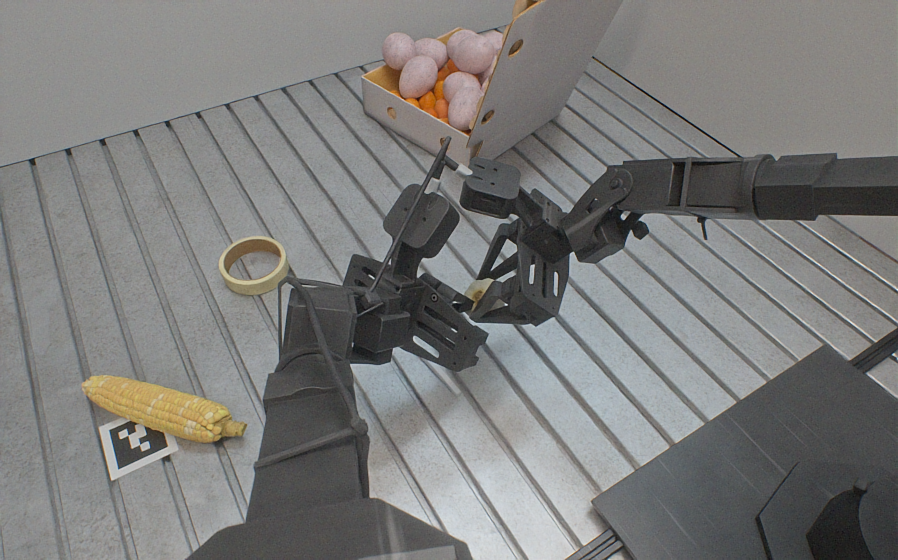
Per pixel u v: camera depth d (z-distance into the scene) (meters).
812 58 0.818
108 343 0.711
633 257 0.830
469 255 0.818
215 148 0.982
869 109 0.781
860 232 0.856
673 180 0.432
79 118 0.932
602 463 0.625
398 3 1.089
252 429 0.642
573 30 0.789
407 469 0.629
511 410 0.663
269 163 0.940
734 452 0.608
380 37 1.119
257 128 1.001
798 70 0.841
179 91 0.987
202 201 0.879
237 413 0.654
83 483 0.599
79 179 0.924
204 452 0.623
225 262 0.774
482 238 0.841
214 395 0.668
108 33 0.871
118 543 0.562
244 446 0.629
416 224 0.446
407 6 1.103
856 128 0.804
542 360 0.722
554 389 0.682
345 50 1.099
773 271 0.810
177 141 0.993
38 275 0.778
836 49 0.787
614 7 0.842
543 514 0.589
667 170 0.432
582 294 0.786
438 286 0.535
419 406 0.678
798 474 0.584
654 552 0.542
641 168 0.449
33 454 0.618
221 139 0.979
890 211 0.336
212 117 1.019
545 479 0.612
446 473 0.614
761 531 0.553
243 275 0.801
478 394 0.676
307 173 0.928
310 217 0.861
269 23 0.987
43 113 0.900
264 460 0.231
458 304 0.581
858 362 0.691
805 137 0.870
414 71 0.941
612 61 1.141
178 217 0.856
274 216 0.861
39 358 0.695
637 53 1.080
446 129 0.899
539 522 0.583
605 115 1.047
